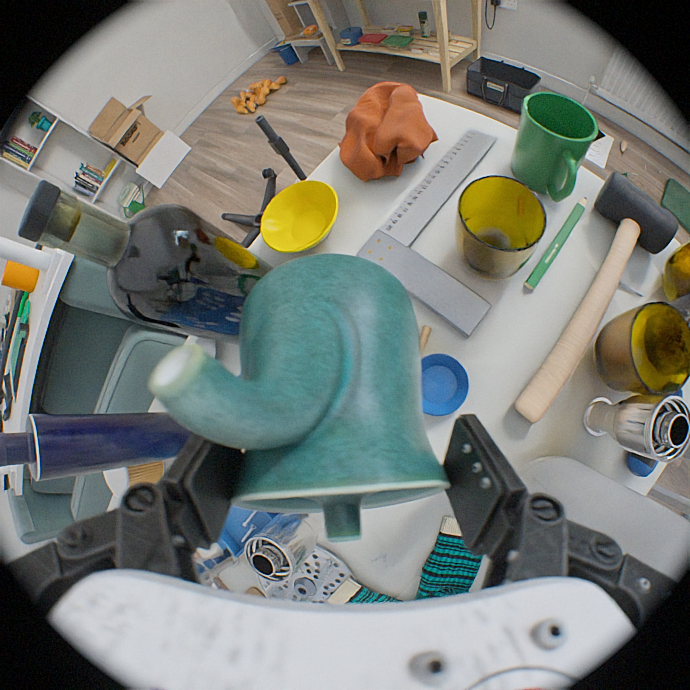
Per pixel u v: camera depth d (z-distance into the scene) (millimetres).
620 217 195
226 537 305
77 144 1205
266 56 1745
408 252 282
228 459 84
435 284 269
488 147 273
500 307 258
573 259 237
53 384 604
